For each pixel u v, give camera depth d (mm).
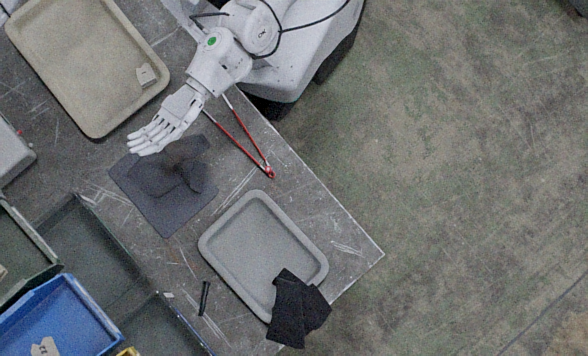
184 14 2541
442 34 2880
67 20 1987
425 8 2891
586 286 2774
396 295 2766
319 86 2854
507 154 2828
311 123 2838
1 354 1470
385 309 2760
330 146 2828
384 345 2745
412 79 2859
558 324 2757
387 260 2781
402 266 2778
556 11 2893
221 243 1922
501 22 2887
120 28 1984
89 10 1991
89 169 1946
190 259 1921
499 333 2752
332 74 2860
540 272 2779
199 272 1918
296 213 1936
